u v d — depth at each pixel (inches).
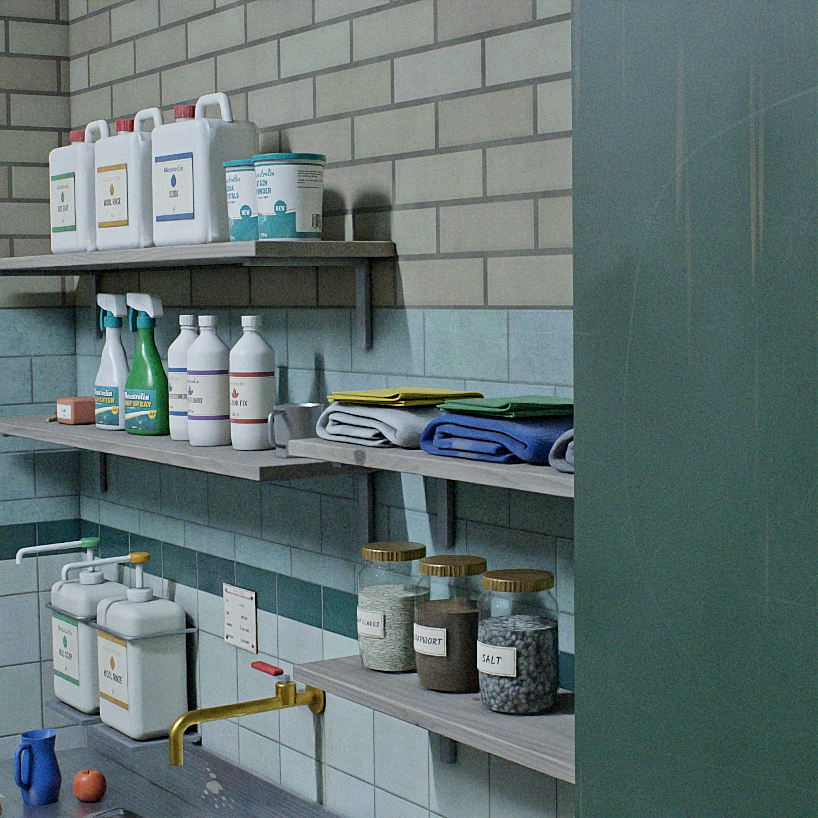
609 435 19.98
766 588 17.92
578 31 20.07
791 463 17.53
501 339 87.51
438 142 91.42
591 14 19.86
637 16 19.18
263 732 111.94
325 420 89.60
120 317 116.54
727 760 18.55
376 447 84.65
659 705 19.46
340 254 93.32
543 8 83.18
